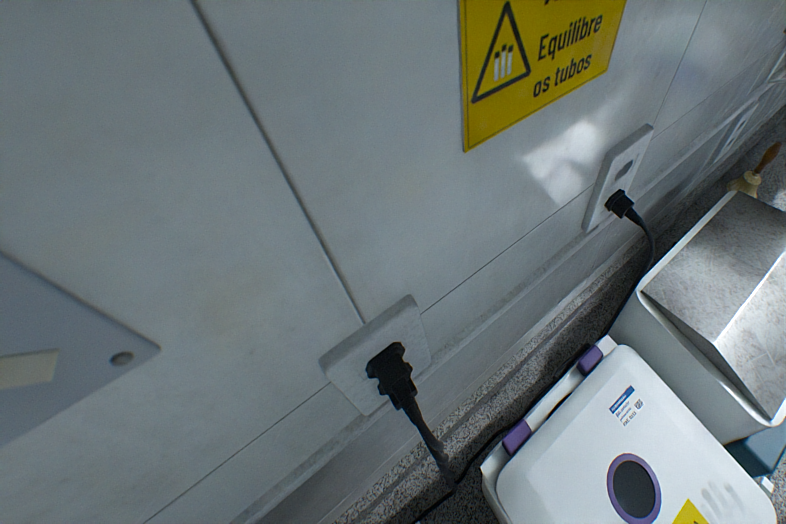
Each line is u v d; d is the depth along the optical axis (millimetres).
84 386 156
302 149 162
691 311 552
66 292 132
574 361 724
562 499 412
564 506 408
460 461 622
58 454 170
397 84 175
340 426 358
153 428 199
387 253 247
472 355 510
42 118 104
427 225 258
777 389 506
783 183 1028
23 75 97
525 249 410
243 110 137
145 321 160
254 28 125
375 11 148
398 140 196
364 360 290
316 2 132
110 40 104
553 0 208
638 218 457
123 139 119
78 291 136
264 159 153
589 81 286
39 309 128
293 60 139
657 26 312
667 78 394
